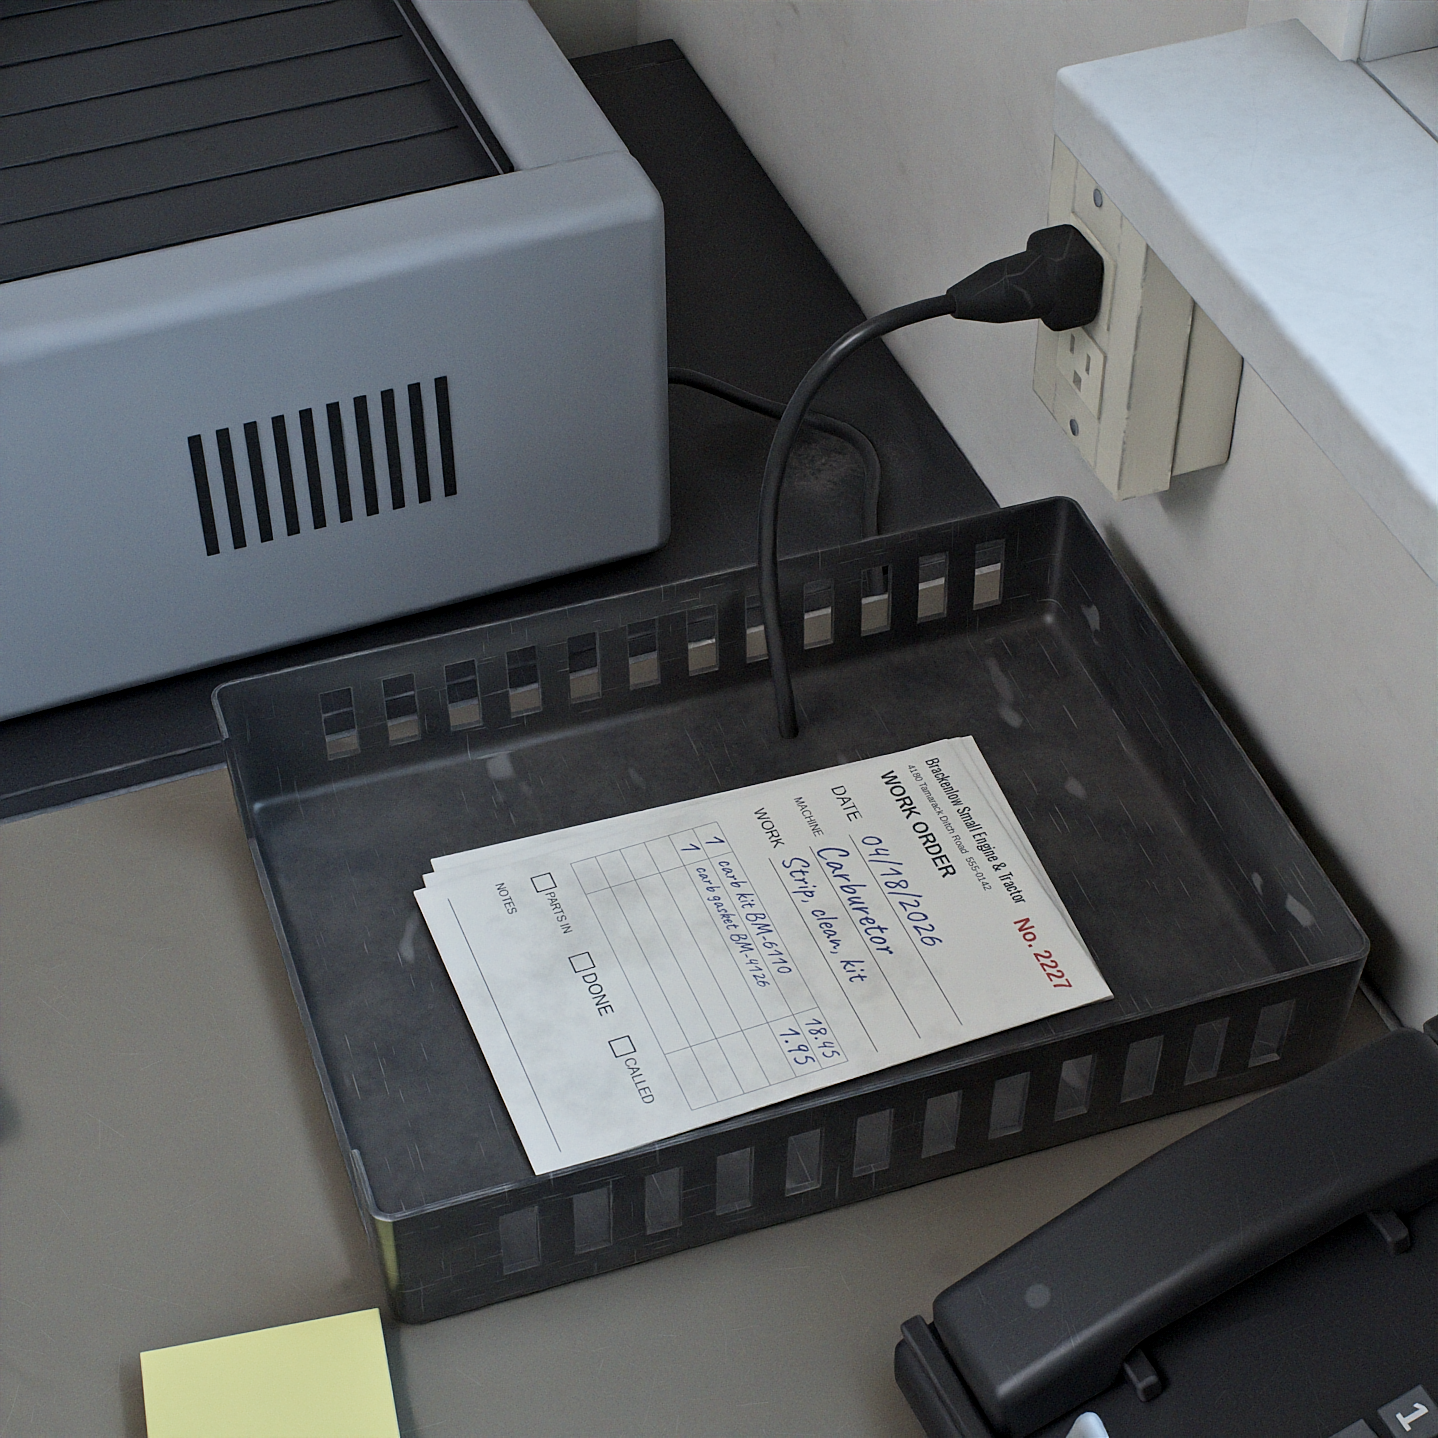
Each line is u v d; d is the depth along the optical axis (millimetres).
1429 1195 887
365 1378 915
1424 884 1001
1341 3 896
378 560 1191
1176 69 902
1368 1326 876
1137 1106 988
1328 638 1023
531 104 1180
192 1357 921
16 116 1219
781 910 1061
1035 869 1077
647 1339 937
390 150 1200
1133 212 876
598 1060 1010
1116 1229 876
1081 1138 995
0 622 1139
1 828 1103
